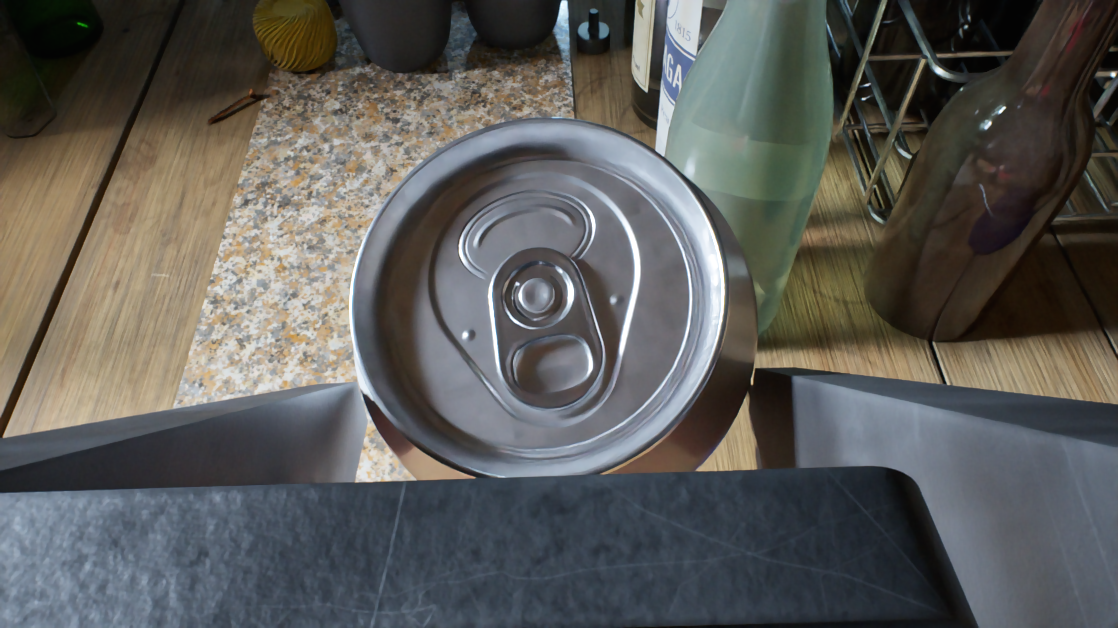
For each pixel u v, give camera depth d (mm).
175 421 80
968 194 369
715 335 112
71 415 437
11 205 532
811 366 443
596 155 126
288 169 544
